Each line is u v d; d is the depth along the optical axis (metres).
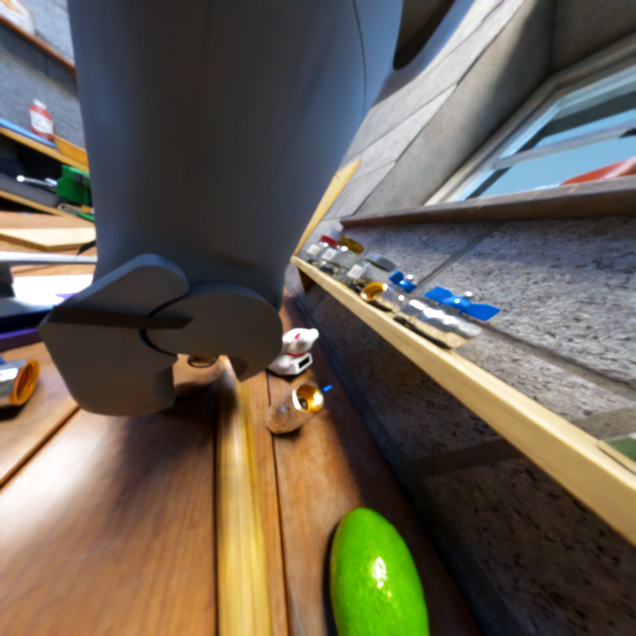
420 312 0.157
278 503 0.121
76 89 1.053
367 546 0.095
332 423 0.206
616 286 0.129
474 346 0.180
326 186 0.056
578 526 0.105
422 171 0.525
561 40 0.392
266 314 0.066
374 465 0.183
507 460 0.136
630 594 0.089
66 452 0.095
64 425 0.104
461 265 0.223
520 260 0.179
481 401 0.083
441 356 0.105
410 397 0.208
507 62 0.402
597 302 0.132
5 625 0.058
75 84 1.041
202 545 0.090
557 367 0.135
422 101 0.495
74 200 0.374
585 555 0.101
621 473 0.058
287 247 0.061
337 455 0.172
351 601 0.080
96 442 0.104
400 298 0.218
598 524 0.101
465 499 0.144
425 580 0.121
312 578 0.098
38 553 0.070
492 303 0.182
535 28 0.375
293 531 0.111
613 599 0.091
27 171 1.216
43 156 1.191
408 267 0.289
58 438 0.098
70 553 0.073
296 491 0.130
